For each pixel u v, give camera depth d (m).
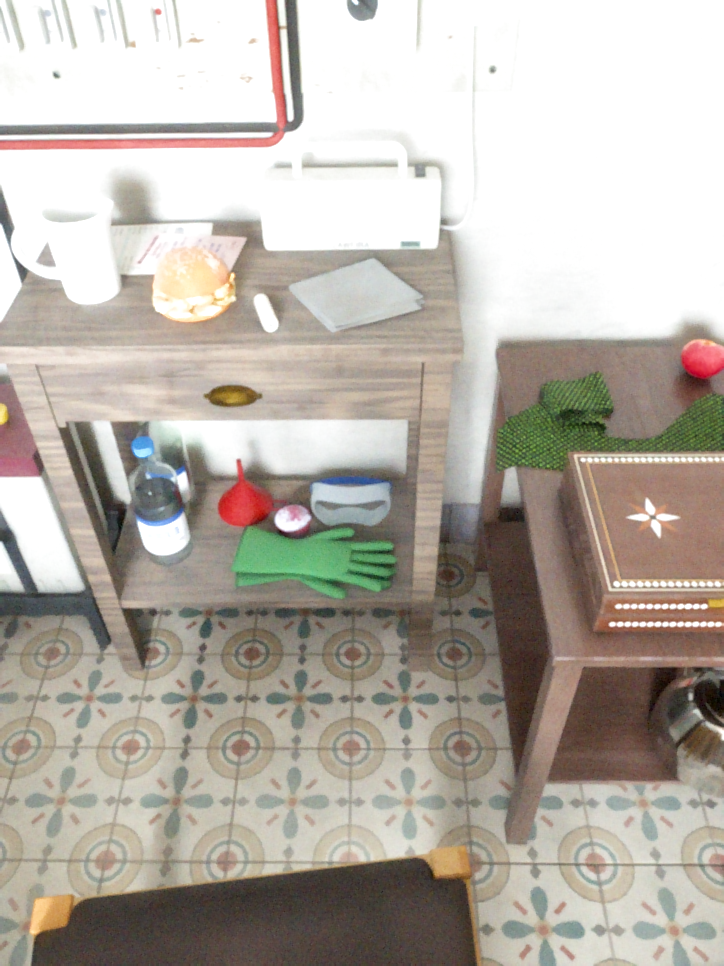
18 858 1.368
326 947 0.817
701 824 1.392
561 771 1.294
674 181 1.271
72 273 1.102
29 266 1.100
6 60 1.143
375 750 1.496
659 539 1.011
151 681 1.606
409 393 1.129
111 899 0.885
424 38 1.117
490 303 1.427
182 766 1.480
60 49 1.112
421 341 1.061
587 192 1.285
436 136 1.227
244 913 0.844
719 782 1.232
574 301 1.422
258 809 1.421
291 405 1.146
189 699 1.577
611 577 0.970
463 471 1.709
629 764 1.301
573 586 1.051
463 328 1.463
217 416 1.161
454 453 1.674
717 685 1.246
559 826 1.393
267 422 1.622
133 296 1.149
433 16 1.099
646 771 1.292
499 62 1.138
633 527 1.026
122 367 1.103
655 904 1.303
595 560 0.990
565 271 1.382
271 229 1.207
